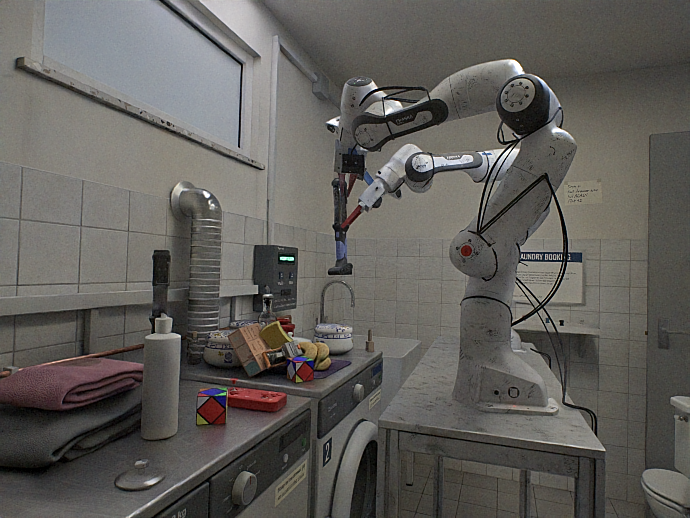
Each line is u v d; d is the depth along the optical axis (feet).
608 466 8.119
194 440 2.509
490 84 3.121
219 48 5.852
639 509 7.742
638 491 7.943
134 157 4.278
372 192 4.932
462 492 8.158
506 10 6.485
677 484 6.227
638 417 7.979
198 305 4.635
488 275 3.033
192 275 4.675
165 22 4.918
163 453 2.326
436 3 6.364
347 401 4.173
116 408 2.554
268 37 6.637
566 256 2.860
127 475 2.024
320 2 6.421
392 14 6.671
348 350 5.101
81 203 3.733
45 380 2.352
